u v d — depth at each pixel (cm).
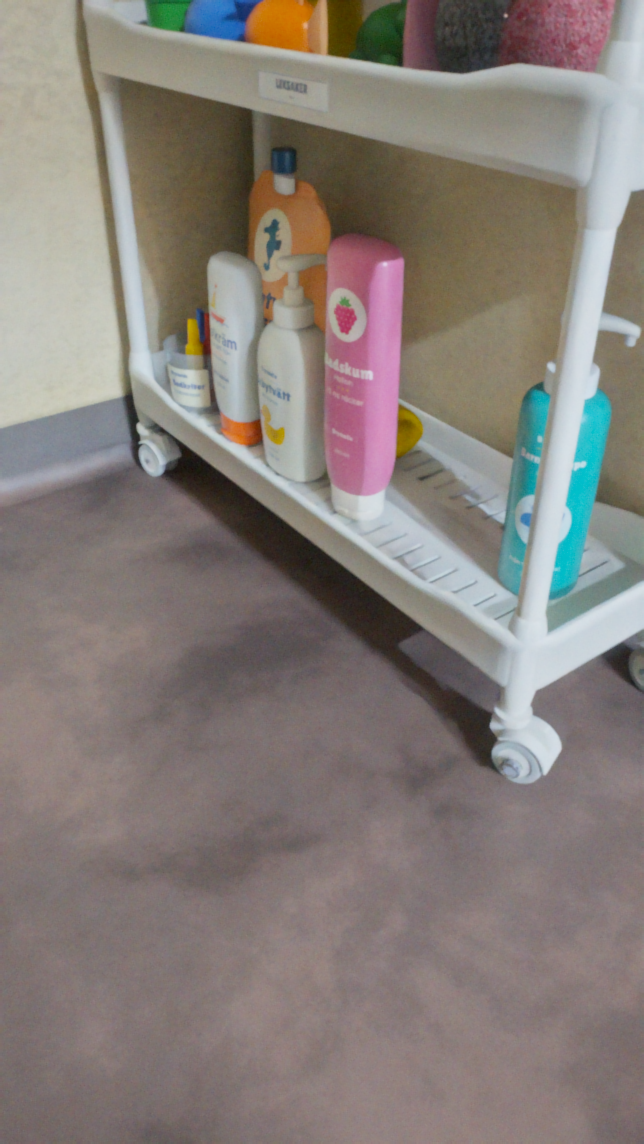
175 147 83.7
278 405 71.6
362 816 57.8
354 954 50.0
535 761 58.0
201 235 89.5
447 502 72.8
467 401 78.8
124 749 62.5
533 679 55.7
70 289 84.2
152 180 83.9
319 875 54.2
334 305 61.7
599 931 51.2
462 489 74.5
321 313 79.7
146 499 89.7
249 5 60.2
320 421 71.8
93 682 68.0
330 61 49.4
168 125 82.4
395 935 50.9
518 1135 42.5
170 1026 46.7
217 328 75.6
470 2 44.0
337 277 60.5
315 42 55.8
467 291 74.3
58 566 80.3
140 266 87.2
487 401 76.7
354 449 66.4
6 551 82.2
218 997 48.0
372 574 64.3
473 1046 45.9
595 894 53.1
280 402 71.3
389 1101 43.7
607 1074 44.8
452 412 80.8
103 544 83.2
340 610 75.2
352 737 63.4
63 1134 42.5
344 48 65.9
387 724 64.4
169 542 83.5
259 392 73.9
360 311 60.4
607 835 56.6
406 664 69.7
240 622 73.9
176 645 71.5
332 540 67.2
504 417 75.7
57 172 78.5
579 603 61.9
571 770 60.9
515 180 66.6
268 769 61.0
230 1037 46.3
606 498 69.6
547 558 50.7
